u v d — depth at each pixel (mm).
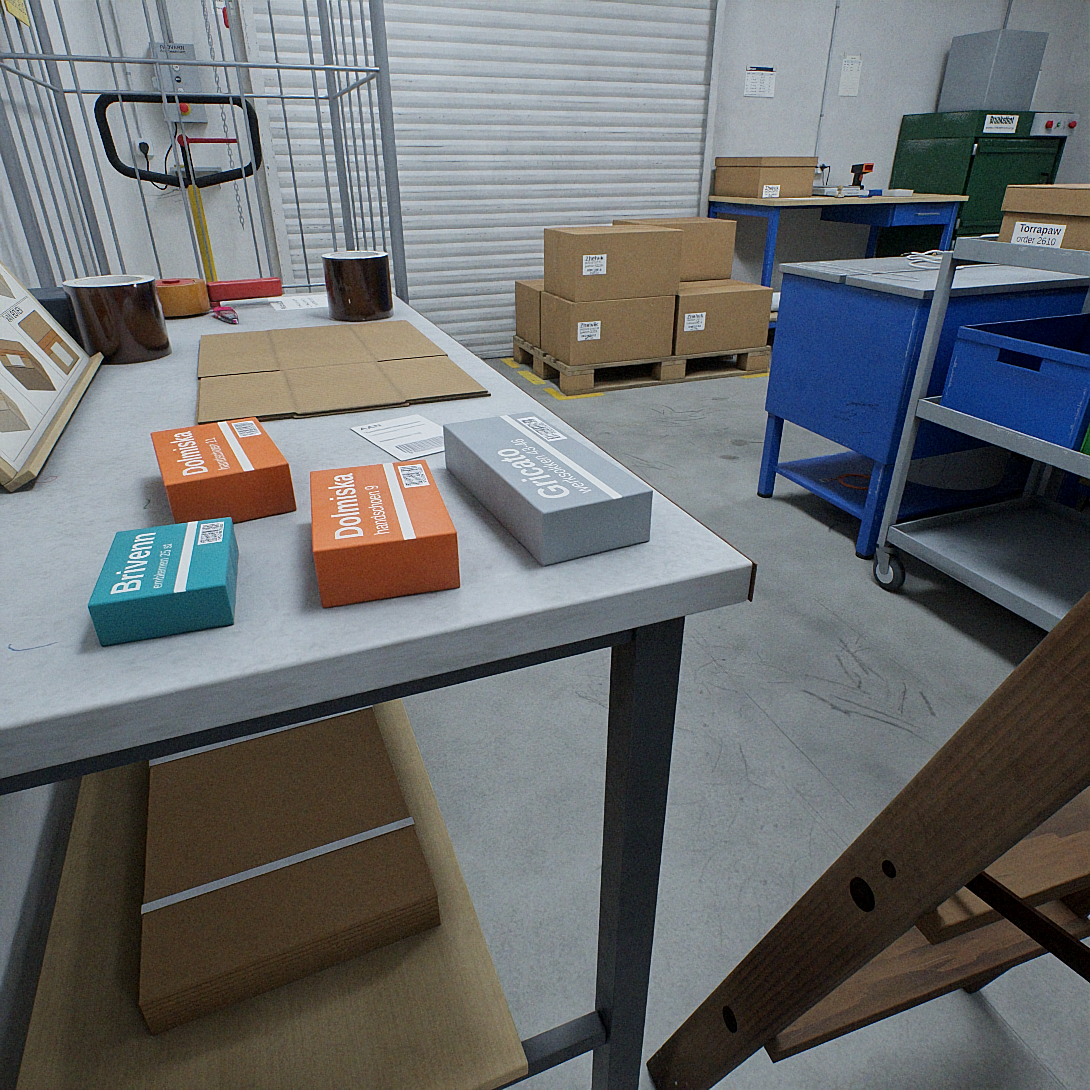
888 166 4916
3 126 1273
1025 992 1037
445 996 775
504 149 3937
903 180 4850
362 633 423
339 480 522
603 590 465
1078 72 5054
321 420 771
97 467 653
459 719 1546
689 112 4226
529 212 4124
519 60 3794
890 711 1566
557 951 1092
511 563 496
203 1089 698
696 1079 827
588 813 1323
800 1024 720
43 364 806
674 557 503
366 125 3655
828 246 5008
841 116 4635
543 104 3914
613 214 4301
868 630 1836
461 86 3735
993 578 1745
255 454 569
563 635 462
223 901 813
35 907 943
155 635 418
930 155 4635
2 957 833
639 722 567
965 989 1038
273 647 411
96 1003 769
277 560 501
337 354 1001
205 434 610
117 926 847
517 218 4107
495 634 442
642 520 513
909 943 794
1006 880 536
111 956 815
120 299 952
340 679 414
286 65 1388
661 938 1110
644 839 633
